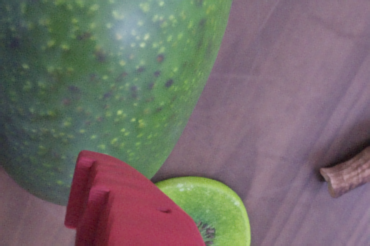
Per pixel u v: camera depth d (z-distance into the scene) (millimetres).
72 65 106
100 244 67
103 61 107
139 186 78
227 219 194
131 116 118
